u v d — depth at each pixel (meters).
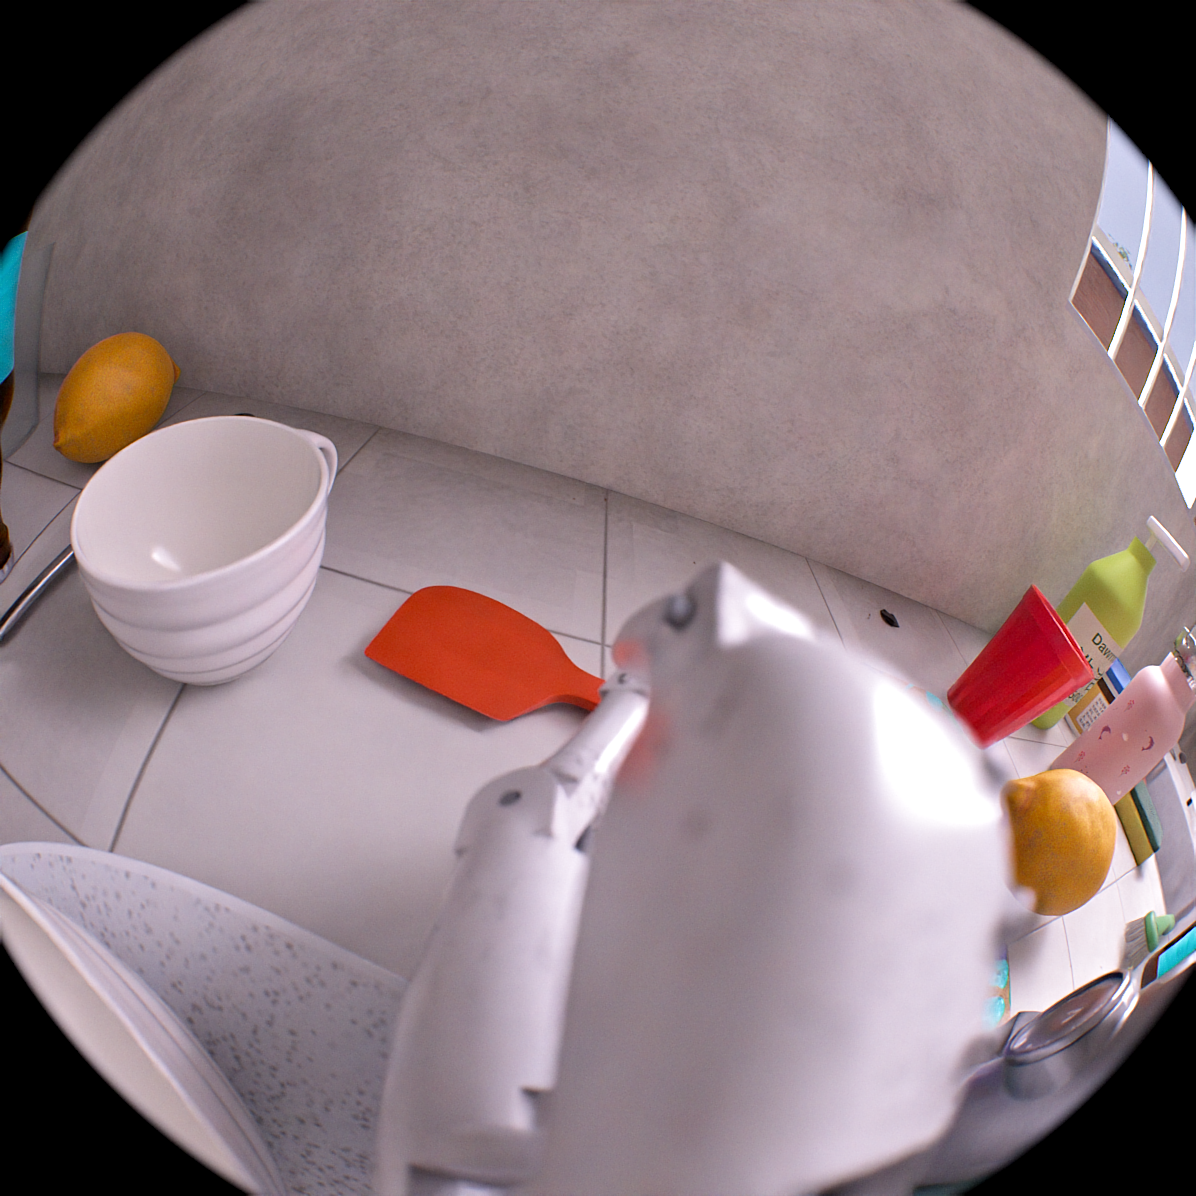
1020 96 0.094
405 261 0.227
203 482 0.151
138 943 0.057
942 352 0.248
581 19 0.127
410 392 0.280
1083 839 0.133
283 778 0.128
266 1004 0.067
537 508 0.281
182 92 0.087
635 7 0.120
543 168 0.196
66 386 0.126
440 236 0.219
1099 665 0.259
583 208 0.213
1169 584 0.353
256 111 0.134
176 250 0.187
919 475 0.306
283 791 0.125
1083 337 0.212
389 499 0.244
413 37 0.124
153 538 0.137
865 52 0.119
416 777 0.148
